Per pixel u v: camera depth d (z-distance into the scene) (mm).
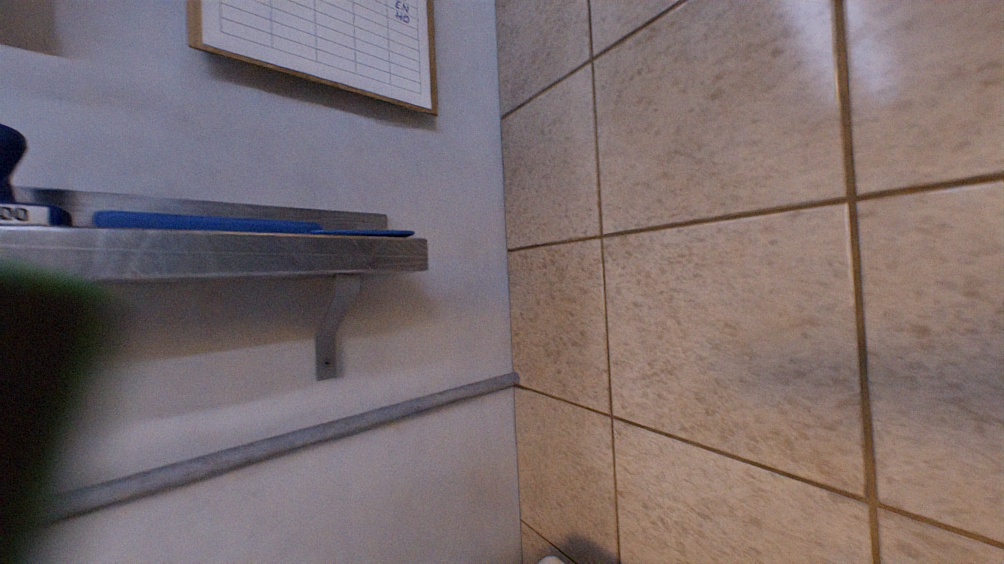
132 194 281
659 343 334
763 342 268
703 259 300
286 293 344
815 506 246
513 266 505
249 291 325
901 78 209
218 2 301
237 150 325
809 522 249
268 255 240
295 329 347
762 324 268
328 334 355
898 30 210
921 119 204
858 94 224
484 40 511
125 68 282
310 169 362
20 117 248
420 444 422
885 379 218
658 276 333
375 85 382
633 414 358
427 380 432
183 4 306
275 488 331
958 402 196
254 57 315
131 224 224
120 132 279
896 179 212
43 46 256
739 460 285
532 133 465
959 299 195
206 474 286
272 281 337
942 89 197
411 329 422
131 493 259
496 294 504
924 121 203
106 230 194
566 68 416
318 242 259
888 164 214
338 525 363
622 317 365
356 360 381
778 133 257
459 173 474
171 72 299
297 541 340
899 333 213
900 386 213
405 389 414
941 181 199
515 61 488
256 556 320
